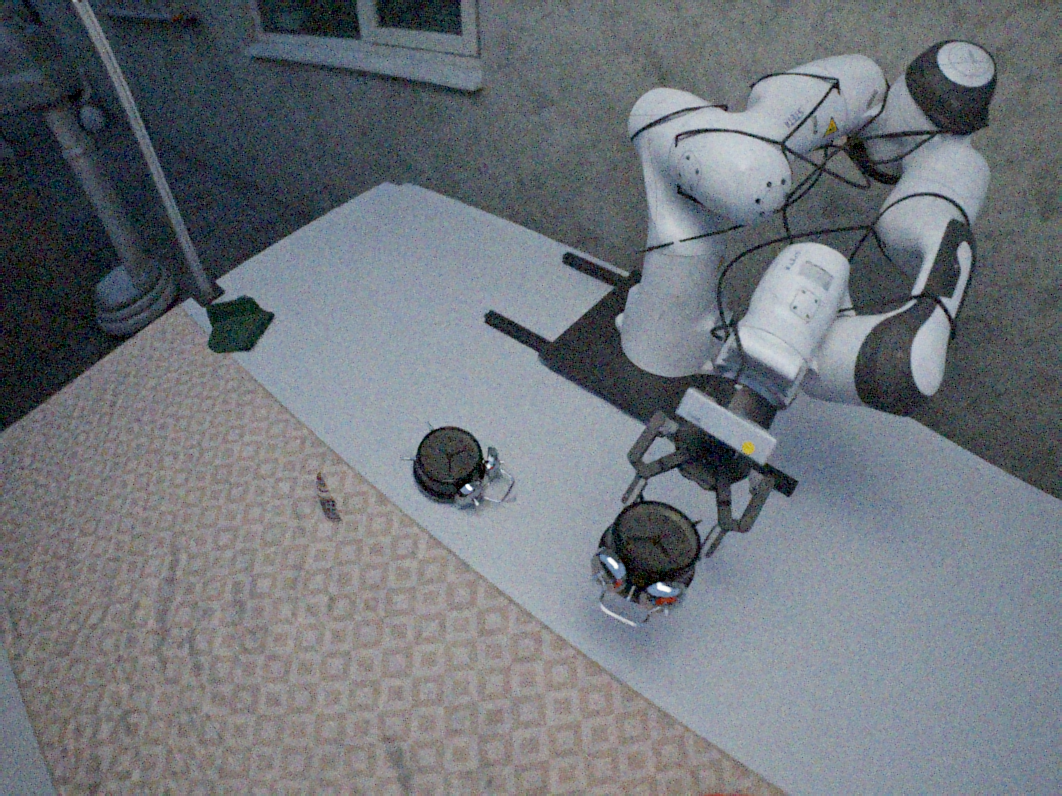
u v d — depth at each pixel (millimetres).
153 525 711
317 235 1185
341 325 976
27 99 1395
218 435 818
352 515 724
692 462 526
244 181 3022
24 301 1936
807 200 1052
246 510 729
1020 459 1004
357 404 852
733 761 506
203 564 673
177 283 2360
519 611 634
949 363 1018
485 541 697
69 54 4313
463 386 870
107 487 753
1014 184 757
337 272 1084
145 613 622
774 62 915
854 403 518
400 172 1959
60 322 2109
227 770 504
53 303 2044
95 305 2020
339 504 735
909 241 535
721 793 486
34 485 755
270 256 1142
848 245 1045
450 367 897
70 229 2897
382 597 648
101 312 2029
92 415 855
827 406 821
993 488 702
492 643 610
